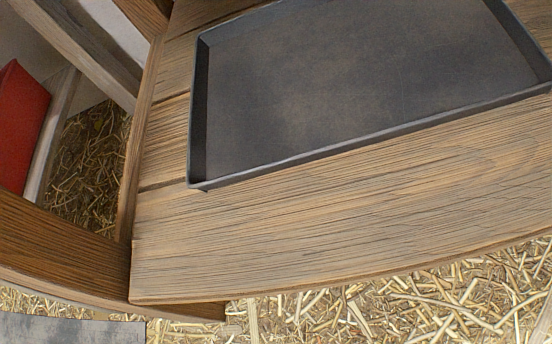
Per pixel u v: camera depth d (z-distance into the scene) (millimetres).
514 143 275
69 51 682
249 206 355
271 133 383
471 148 291
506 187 262
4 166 550
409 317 447
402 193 300
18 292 794
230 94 437
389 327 452
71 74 730
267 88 417
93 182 856
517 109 287
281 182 354
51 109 692
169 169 424
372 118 343
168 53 551
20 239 255
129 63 883
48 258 279
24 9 563
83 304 536
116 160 856
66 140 1016
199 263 346
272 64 434
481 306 411
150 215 401
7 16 672
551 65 260
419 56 355
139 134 516
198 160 391
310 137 361
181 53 535
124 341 594
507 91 295
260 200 354
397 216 292
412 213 288
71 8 704
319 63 405
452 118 303
